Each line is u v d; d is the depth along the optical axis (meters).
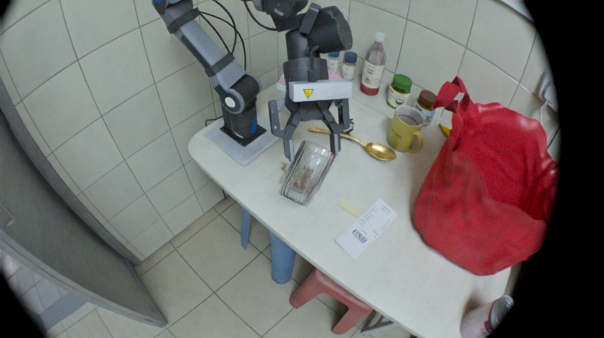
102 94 0.660
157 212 1.092
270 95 0.815
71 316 0.871
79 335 0.803
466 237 0.362
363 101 0.788
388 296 0.402
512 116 0.387
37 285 0.939
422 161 0.619
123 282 0.825
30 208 0.428
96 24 0.536
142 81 0.747
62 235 0.549
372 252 0.470
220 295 1.066
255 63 1.081
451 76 0.638
